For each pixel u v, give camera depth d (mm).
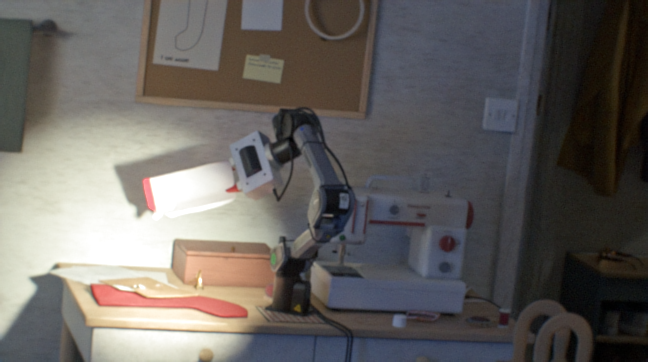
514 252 5061
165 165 4772
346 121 4877
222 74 4758
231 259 4656
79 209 4735
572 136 7009
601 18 6976
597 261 6947
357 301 4531
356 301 4531
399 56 4881
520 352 3434
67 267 4678
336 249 4584
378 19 4847
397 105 4905
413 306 4572
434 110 4935
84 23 4649
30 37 4513
